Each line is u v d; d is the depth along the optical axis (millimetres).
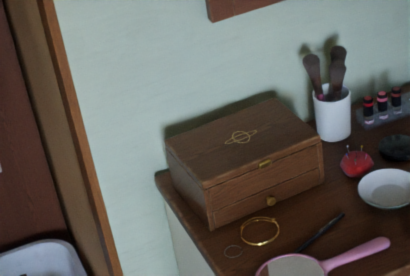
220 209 1458
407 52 1756
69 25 1440
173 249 1755
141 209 1677
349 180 1534
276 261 1371
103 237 1682
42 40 1728
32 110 2518
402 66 1768
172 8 1500
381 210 1452
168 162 1564
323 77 1700
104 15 1456
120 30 1481
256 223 1473
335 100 1592
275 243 1423
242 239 1443
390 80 1772
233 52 1592
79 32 1453
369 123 1659
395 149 1564
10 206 2454
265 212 1494
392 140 1588
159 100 1577
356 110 1719
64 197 2452
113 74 1516
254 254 1407
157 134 1610
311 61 1572
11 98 2300
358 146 1616
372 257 1359
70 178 2101
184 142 1523
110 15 1461
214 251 1428
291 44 1634
